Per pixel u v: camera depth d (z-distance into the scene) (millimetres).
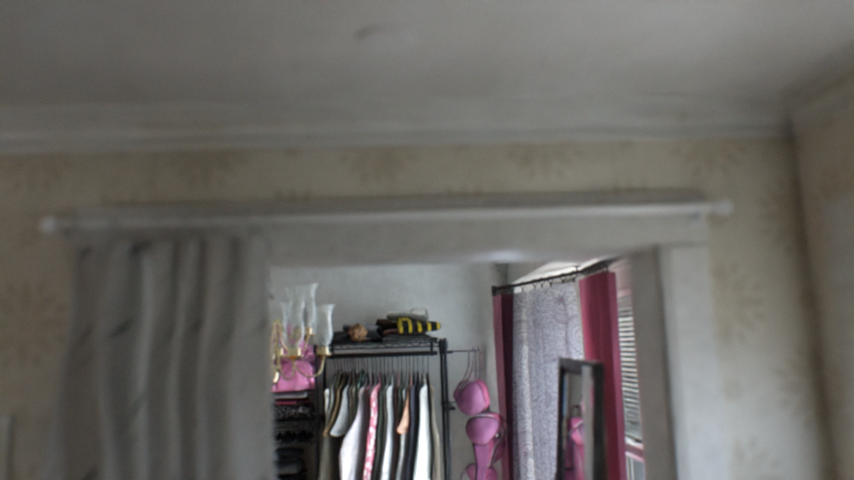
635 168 1594
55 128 1535
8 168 1541
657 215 1556
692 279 1536
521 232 1539
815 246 1552
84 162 1549
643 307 1649
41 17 1099
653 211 1513
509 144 1592
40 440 1455
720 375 1529
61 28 1138
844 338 1431
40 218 1527
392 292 3947
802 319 1555
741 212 1587
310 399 3587
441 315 3938
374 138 1568
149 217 1514
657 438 1581
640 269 1662
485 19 1156
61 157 1549
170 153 1560
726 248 1573
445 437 3742
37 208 1530
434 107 1537
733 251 1573
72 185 1540
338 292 3936
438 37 1218
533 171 1584
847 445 1459
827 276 1511
